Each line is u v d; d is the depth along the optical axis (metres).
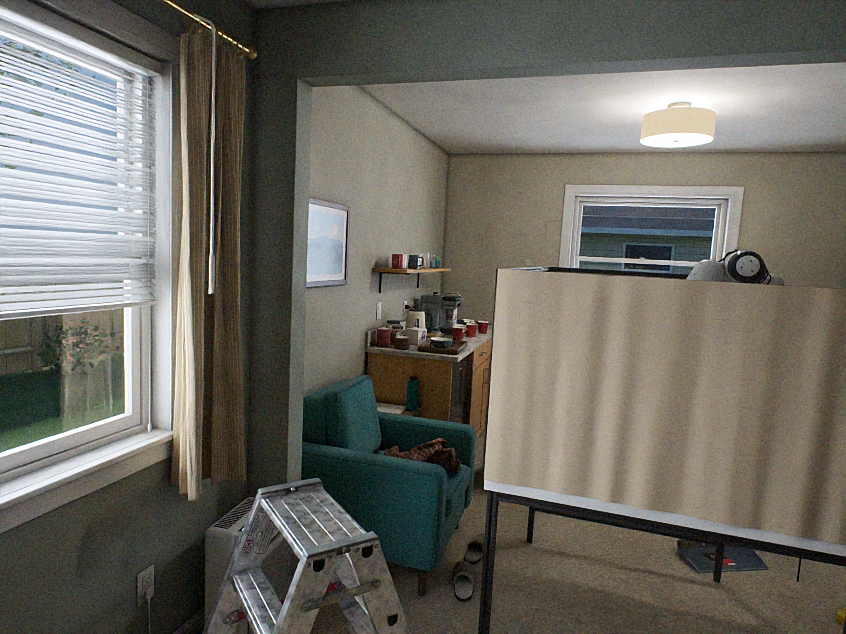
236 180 1.888
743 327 1.327
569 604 2.423
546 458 1.514
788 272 4.234
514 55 1.857
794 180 4.168
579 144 4.279
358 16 2.014
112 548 1.693
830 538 1.309
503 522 3.145
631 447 1.438
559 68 1.855
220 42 1.970
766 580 2.693
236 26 2.047
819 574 2.772
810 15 1.593
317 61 2.080
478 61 1.896
